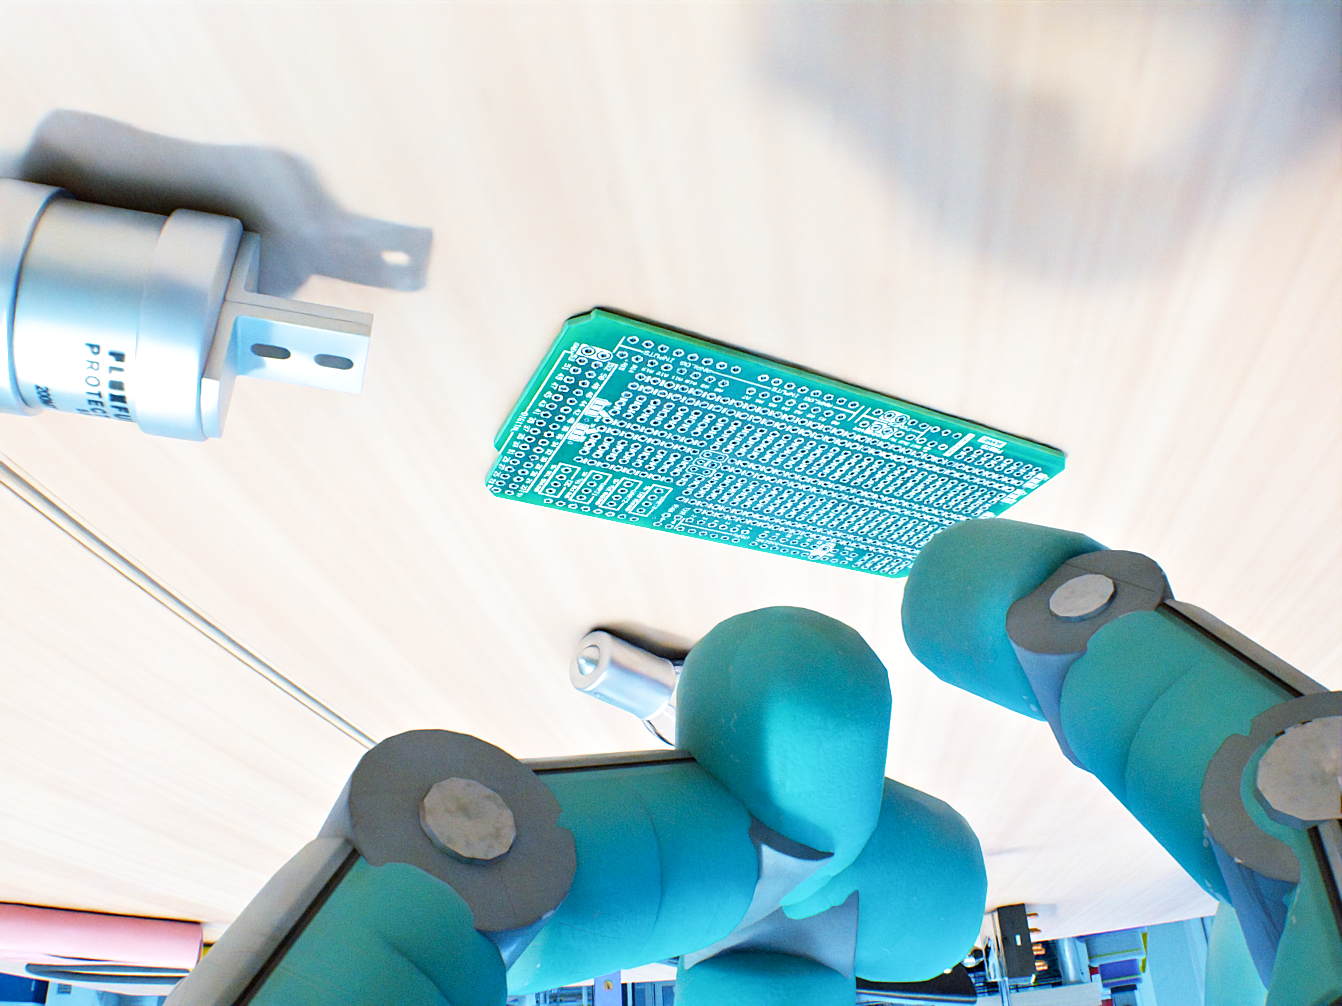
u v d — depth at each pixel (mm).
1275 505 213
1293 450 193
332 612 228
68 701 269
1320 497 211
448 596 224
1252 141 125
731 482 186
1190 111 121
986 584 103
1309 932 53
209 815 380
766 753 86
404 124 116
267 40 105
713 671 90
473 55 109
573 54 110
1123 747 79
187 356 110
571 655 257
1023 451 183
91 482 176
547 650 253
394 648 247
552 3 104
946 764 371
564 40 109
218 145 116
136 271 109
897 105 119
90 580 208
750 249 138
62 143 113
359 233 131
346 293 140
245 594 218
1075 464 193
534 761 80
